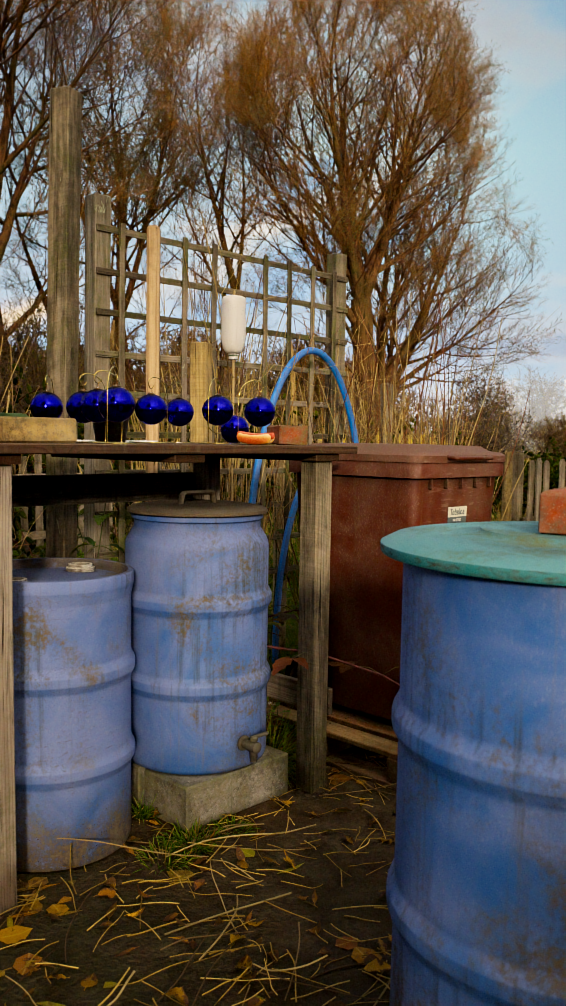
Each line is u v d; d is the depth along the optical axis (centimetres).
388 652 316.8
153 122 2265.2
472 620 118.8
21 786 230.2
